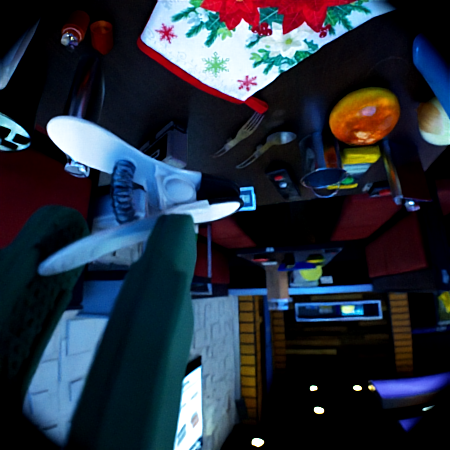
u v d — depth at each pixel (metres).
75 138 0.091
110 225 1.166
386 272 2.061
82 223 0.092
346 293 5.325
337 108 0.315
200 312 2.589
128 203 0.088
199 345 2.450
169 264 0.063
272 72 0.261
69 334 1.075
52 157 0.865
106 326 0.051
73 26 0.186
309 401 3.946
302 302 5.573
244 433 3.055
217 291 2.738
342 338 5.116
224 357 3.184
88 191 0.968
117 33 0.225
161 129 0.379
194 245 0.087
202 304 2.662
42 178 0.762
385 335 4.851
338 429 2.940
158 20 0.201
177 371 0.056
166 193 0.095
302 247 1.657
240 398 3.420
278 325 5.596
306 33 0.210
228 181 0.112
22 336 0.062
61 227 0.080
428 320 4.740
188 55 0.235
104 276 0.956
